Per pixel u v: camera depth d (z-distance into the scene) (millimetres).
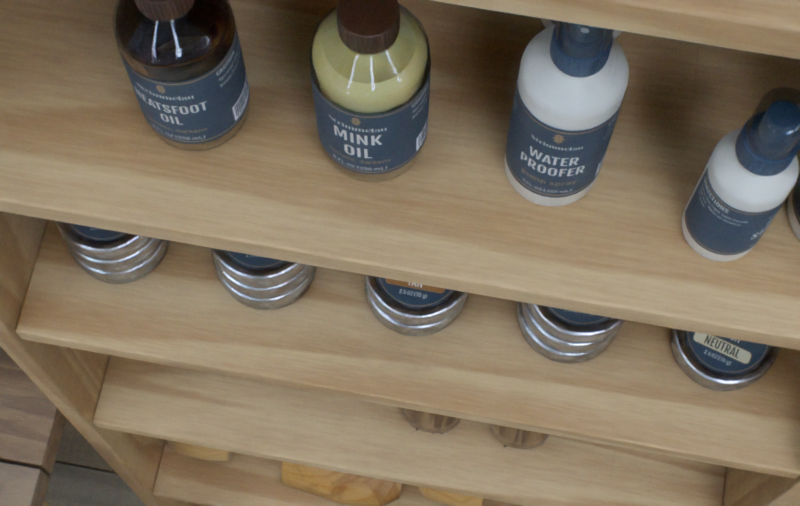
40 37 811
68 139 788
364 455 1294
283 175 779
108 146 787
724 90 795
